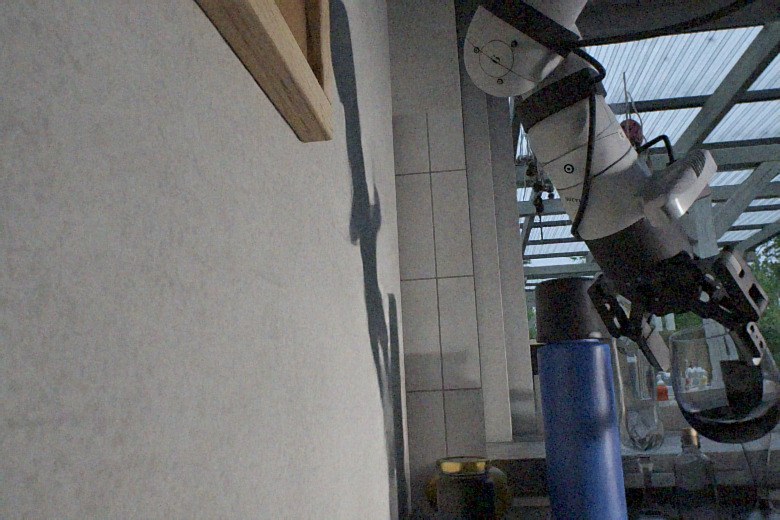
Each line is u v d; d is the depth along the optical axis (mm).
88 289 167
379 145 777
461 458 675
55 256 154
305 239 392
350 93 593
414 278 897
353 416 503
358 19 675
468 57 506
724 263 511
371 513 552
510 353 1082
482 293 1055
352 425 497
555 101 517
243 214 286
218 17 260
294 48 315
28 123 148
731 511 752
